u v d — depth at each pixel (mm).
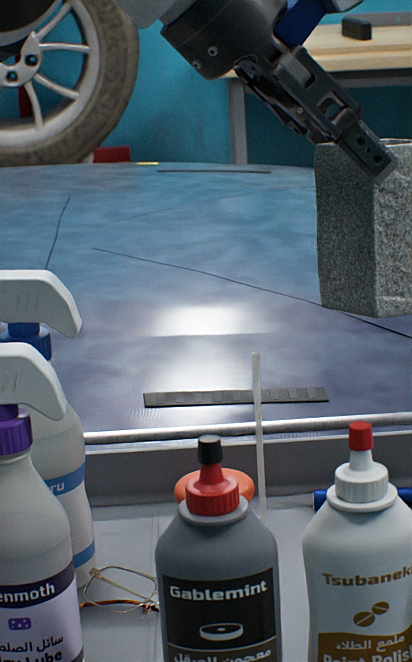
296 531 1239
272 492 1309
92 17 3916
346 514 927
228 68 984
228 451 1301
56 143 4016
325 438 1299
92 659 1068
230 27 969
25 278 1104
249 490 1189
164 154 4441
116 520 1278
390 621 944
